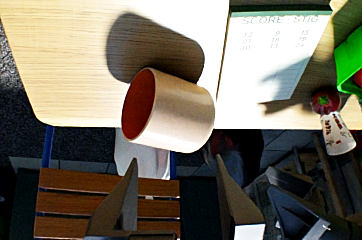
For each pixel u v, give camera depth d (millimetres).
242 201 198
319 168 2560
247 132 1605
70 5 236
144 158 1479
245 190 3449
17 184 2219
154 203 871
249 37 280
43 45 271
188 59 312
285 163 2515
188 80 343
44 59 288
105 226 185
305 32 279
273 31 275
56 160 2230
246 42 286
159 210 871
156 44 288
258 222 181
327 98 363
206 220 2589
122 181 223
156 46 291
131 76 327
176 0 245
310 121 464
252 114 426
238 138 1571
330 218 399
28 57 282
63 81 321
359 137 2369
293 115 441
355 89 308
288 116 442
